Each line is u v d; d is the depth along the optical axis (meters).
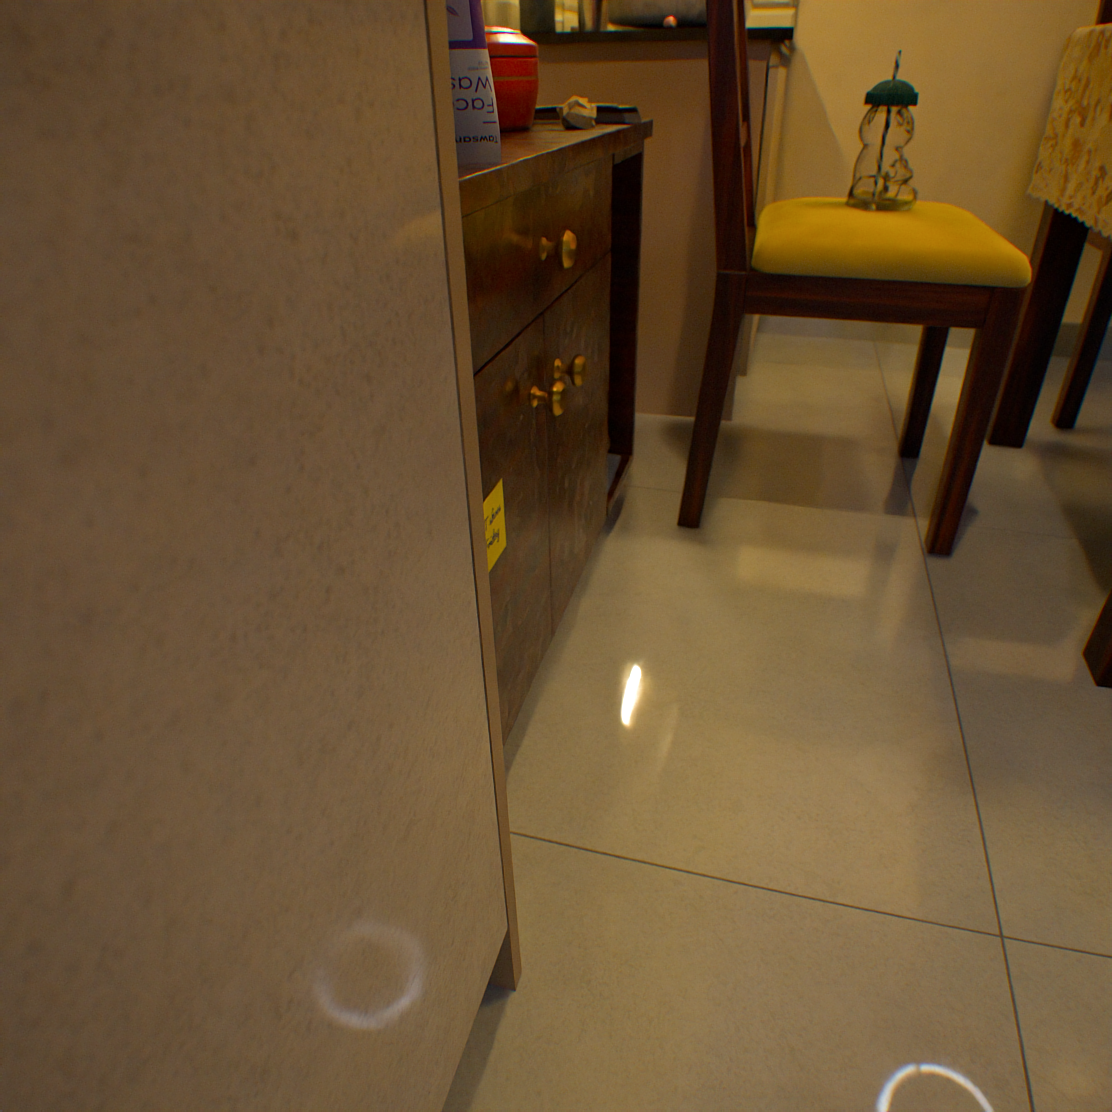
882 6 1.774
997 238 1.023
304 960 0.287
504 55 0.824
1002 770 0.852
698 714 0.943
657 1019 0.636
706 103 1.391
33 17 0.135
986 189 1.915
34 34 0.136
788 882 0.744
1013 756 0.869
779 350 2.125
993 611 1.102
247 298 0.208
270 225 0.213
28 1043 0.165
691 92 1.389
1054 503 1.369
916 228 1.042
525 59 0.849
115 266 0.164
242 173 0.199
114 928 0.188
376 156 0.262
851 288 1.050
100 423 0.166
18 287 0.142
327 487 0.262
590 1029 0.631
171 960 0.211
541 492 0.826
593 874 0.758
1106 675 0.948
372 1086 0.368
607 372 1.077
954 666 1.004
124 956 0.193
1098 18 1.570
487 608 0.447
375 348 0.281
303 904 0.282
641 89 1.408
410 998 0.406
